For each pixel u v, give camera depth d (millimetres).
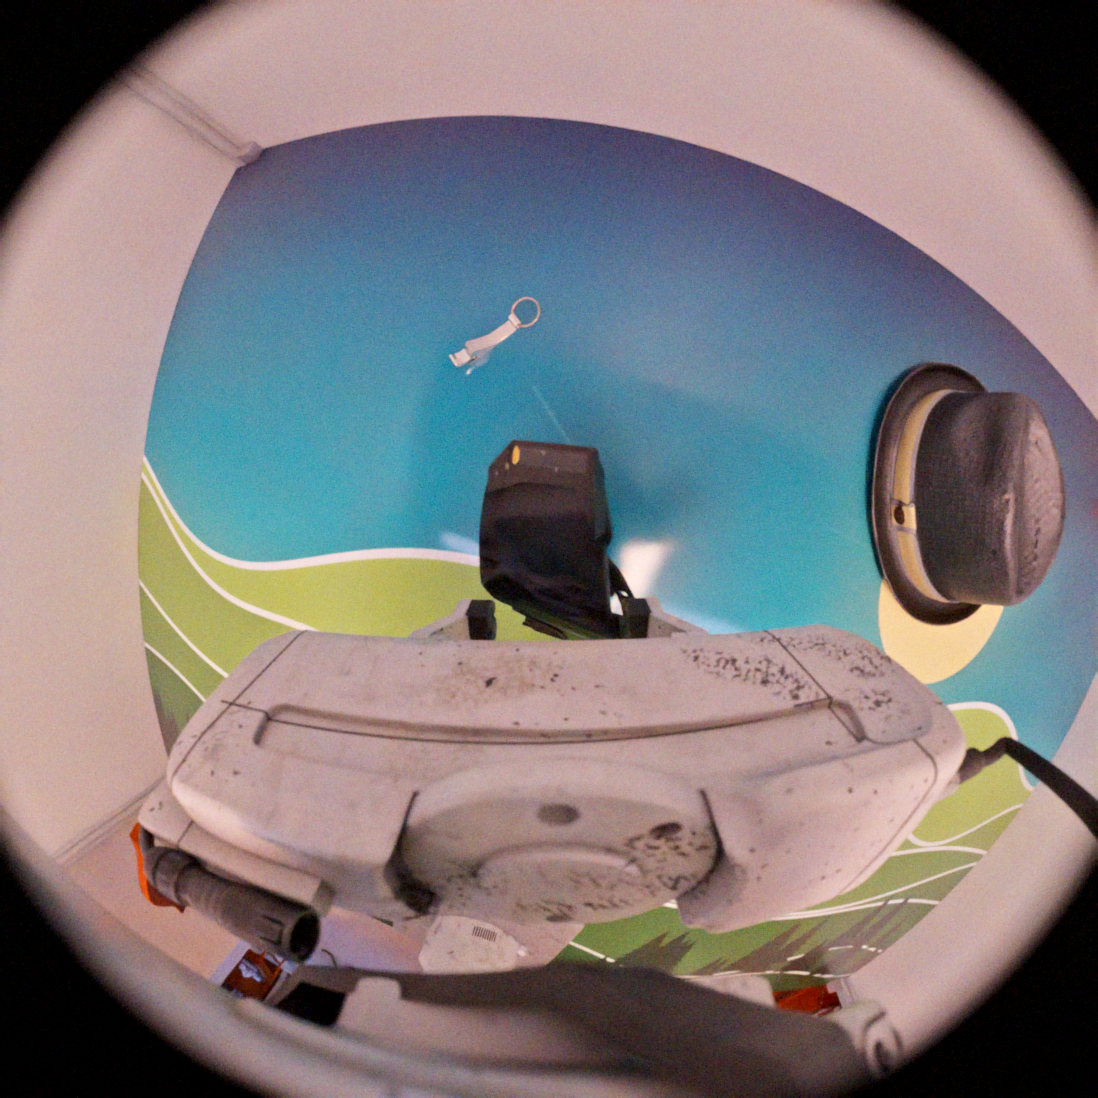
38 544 245
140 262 271
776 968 392
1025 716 273
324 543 369
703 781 59
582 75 204
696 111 214
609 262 294
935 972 215
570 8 128
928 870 324
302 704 78
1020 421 154
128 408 354
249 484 375
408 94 244
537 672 95
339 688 85
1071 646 246
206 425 377
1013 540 162
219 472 382
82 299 213
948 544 222
